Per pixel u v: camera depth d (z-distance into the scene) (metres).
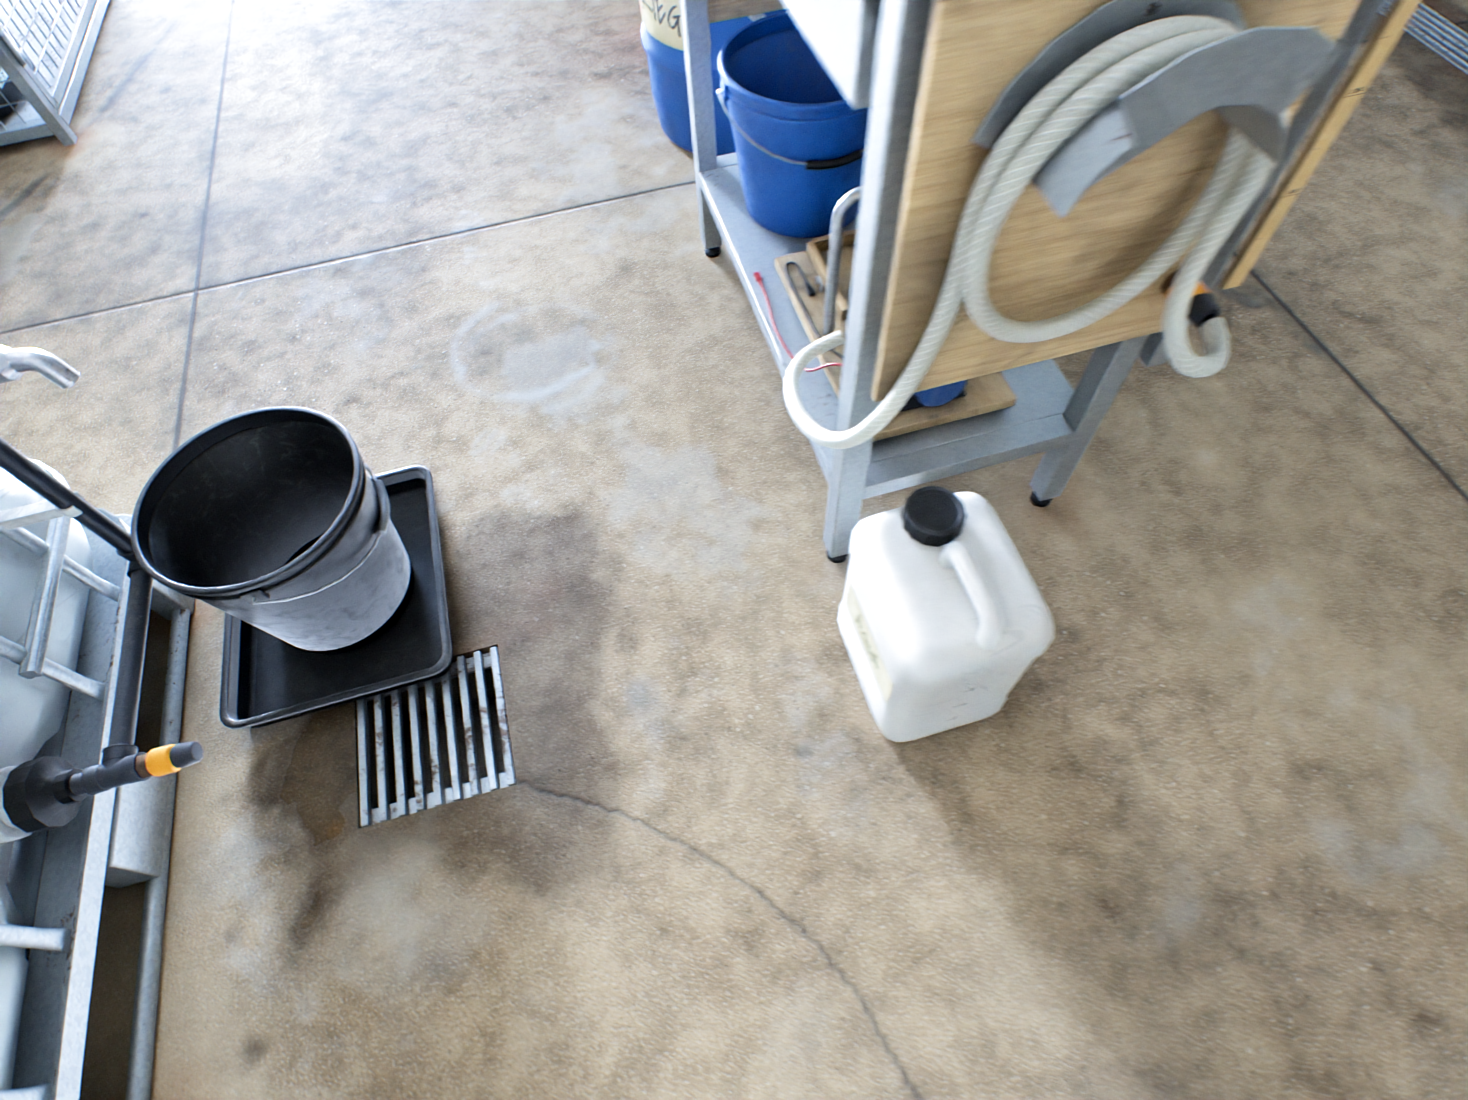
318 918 0.994
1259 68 0.499
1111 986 0.915
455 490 1.339
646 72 2.011
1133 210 0.714
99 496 1.369
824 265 1.213
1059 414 1.110
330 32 2.203
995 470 1.309
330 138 1.922
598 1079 0.891
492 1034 0.919
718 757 1.080
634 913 0.981
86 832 0.913
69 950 0.850
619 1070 0.895
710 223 1.546
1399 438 1.305
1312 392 1.365
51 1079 0.791
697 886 0.994
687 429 1.385
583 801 1.057
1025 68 0.563
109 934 0.995
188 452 1.052
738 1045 0.902
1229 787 1.026
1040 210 0.683
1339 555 1.196
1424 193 1.627
